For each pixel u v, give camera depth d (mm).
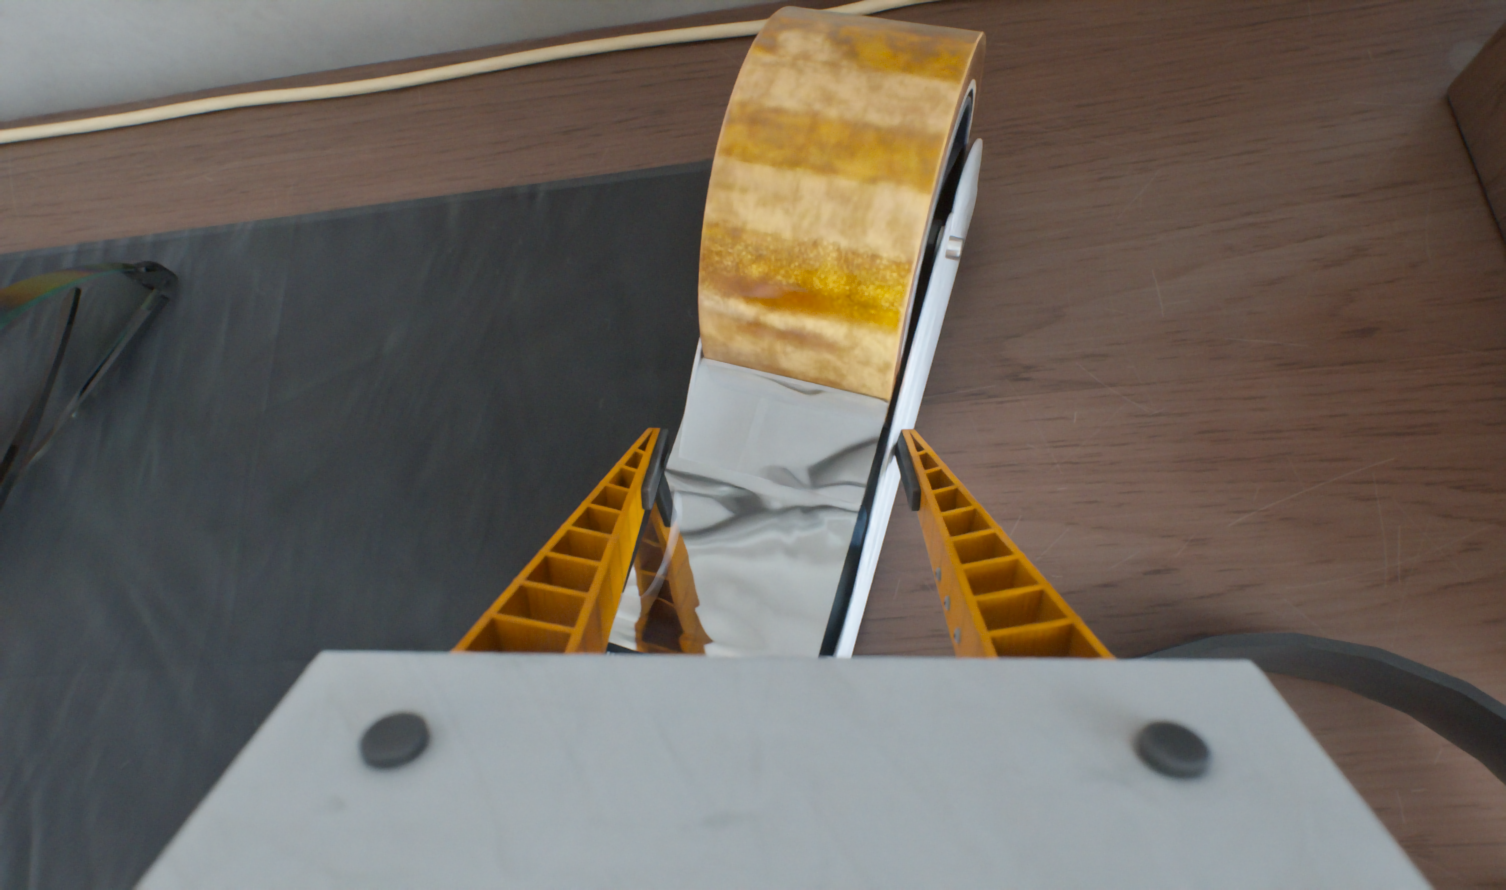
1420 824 217
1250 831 68
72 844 265
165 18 365
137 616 288
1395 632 233
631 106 332
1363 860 65
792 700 82
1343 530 243
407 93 351
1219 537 248
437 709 81
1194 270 276
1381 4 299
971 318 282
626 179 320
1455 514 241
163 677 280
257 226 338
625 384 291
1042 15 318
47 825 268
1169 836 67
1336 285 268
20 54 380
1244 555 245
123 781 270
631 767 74
